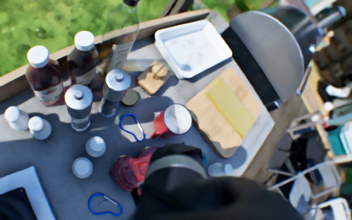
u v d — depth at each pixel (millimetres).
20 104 375
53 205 343
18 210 245
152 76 527
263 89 864
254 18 709
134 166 392
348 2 2825
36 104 394
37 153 363
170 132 457
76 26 1801
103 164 427
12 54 1378
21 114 326
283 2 1221
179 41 677
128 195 429
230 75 721
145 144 494
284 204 77
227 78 705
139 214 139
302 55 652
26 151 352
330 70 3924
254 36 754
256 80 870
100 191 402
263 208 70
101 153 396
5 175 312
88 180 399
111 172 403
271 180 1947
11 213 236
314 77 3860
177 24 662
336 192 2803
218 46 760
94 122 451
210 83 652
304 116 2330
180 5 681
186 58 663
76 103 277
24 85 372
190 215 78
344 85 3617
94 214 377
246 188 109
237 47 855
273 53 729
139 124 500
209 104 616
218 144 579
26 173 326
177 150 221
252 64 843
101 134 449
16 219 237
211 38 765
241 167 620
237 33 808
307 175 1706
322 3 2021
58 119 410
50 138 388
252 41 774
